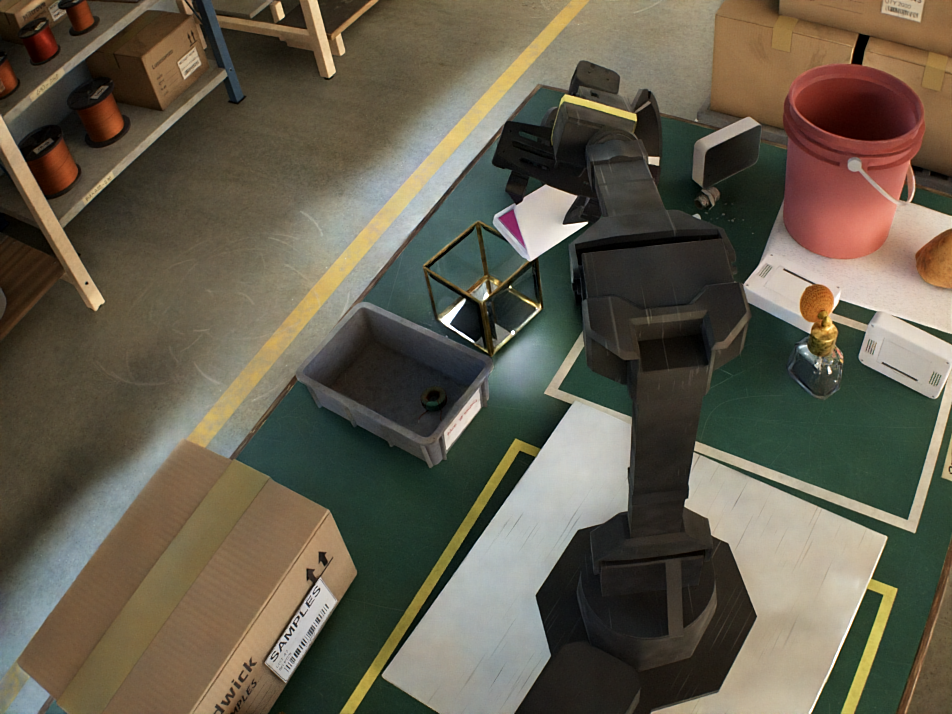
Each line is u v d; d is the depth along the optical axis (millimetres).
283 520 822
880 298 1084
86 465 2003
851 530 885
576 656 786
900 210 1176
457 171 2510
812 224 1105
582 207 941
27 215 2431
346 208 2465
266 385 2096
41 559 1848
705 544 721
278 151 2678
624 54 2798
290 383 1109
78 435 2064
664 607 776
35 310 2370
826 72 1082
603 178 657
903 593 841
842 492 924
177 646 748
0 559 1856
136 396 2121
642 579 767
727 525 909
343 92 2840
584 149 716
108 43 2605
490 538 933
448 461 1010
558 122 736
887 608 833
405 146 2612
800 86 1074
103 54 2586
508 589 893
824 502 919
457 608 886
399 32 3042
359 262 2322
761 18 2079
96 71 2673
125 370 2181
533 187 1288
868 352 1027
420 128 2661
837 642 811
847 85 1091
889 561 865
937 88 1929
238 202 2545
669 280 529
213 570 794
